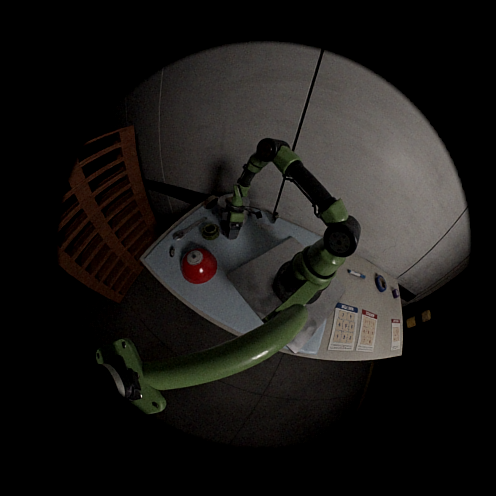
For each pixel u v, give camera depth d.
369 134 0.232
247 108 0.334
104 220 0.430
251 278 0.435
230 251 0.509
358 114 0.190
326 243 0.241
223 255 0.491
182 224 0.551
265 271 0.463
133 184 0.622
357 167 0.374
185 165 0.695
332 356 0.283
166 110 0.319
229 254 0.499
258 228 0.625
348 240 0.199
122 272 0.819
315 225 0.690
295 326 0.083
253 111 0.344
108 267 0.557
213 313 0.343
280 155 0.219
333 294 0.443
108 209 0.534
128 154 0.394
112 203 0.592
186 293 0.360
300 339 0.317
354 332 0.344
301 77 0.143
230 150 0.542
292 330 0.079
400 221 0.394
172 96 0.229
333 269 0.261
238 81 0.202
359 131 0.249
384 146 0.228
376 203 0.430
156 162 0.738
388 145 0.211
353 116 0.210
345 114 0.221
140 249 1.093
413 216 0.321
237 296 0.399
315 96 0.207
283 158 0.219
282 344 0.069
